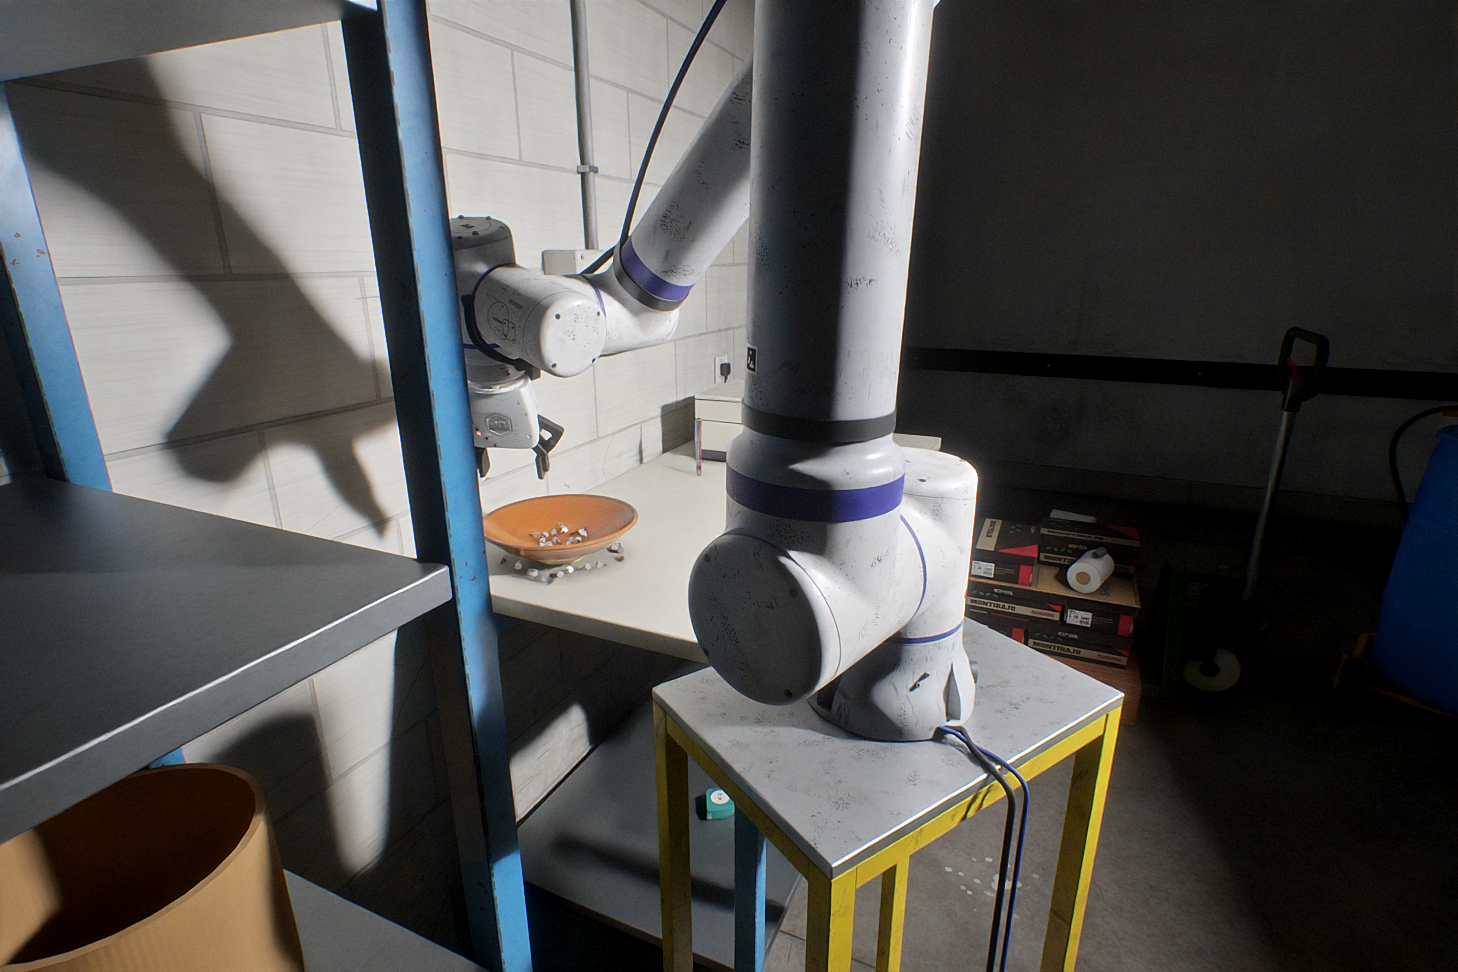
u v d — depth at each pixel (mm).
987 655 949
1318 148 3687
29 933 621
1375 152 3604
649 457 2010
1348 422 3942
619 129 1698
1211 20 3721
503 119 1362
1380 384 3820
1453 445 2168
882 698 775
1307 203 3763
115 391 855
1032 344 4477
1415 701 2322
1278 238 3850
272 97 977
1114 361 4295
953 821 720
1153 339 4208
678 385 2112
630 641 1095
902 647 768
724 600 636
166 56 861
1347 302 3805
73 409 772
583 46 1504
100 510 680
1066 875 944
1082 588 2375
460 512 565
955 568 756
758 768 740
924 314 4690
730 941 1337
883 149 514
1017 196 4292
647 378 1949
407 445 548
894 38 493
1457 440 2165
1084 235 4207
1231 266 3965
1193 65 3799
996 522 2683
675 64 1886
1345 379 3874
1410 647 2298
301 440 1074
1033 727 804
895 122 513
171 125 874
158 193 870
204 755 1001
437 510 554
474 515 579
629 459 1916
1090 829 911
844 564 598
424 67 486
